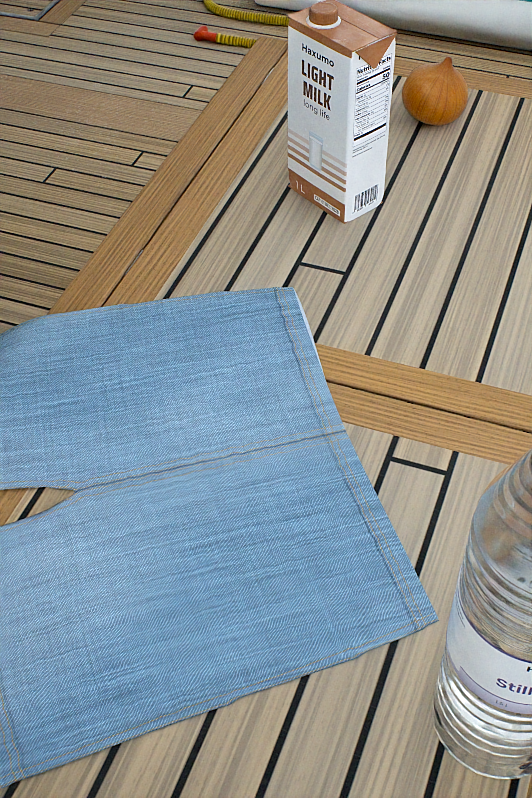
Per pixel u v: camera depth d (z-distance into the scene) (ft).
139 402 2.908
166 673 2.333
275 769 2.186
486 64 7.044
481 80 4.103
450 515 2.639
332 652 2.365
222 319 3.138
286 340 3.072
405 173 3.671
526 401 2.904
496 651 1.818
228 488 2.696
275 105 3.989
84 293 3.248
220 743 2.227
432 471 2.739
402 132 3.853
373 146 3.328
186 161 3.740
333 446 2.790
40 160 6.311
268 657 2.357
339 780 2.167
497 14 6.999
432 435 2.822
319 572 2.514
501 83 4.086
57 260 5.645
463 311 3.168
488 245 3.387
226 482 2.710
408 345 3.068
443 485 2.706
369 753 2.207
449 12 7.082
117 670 2.340
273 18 7.419
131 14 7.610
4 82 6.963
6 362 3.031
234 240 3.420
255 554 2.553
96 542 2.584
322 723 2.256
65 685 2.315
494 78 4.113
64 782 2.170
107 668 2.344
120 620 2.425
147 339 3.082
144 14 7.607
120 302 3.212
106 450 2.789
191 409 2.889
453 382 2.958
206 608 2.449
